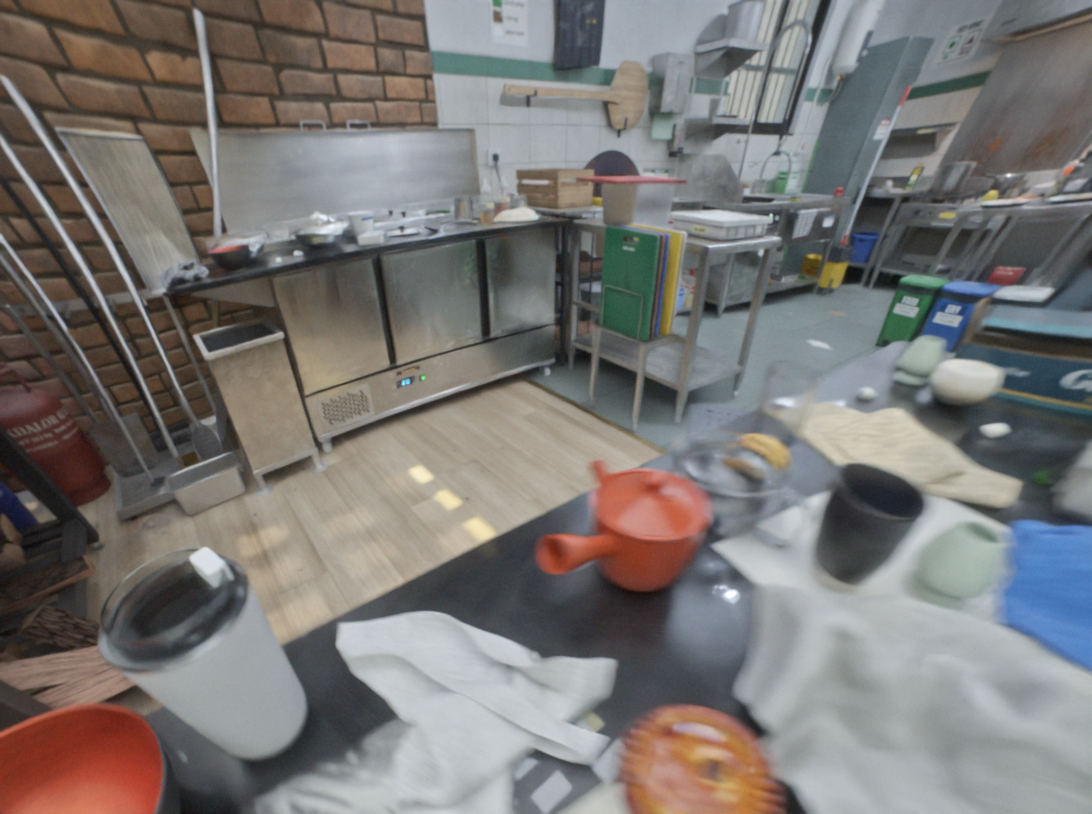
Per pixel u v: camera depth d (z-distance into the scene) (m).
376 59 2.051
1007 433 0.643
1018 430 0.649
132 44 1.666
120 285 1.944
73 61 1.619
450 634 0.392
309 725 0.336
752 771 0.259
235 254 1.560
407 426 2.423
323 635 0.396
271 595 1.595
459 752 0.294
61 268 1.819
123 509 1.867
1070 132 3.904
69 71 1.626
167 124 1.789
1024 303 2.699
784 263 4.936
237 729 0.271
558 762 0.316
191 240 1.970
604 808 0.292
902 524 0.338
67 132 1.664
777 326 3.674
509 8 2.245
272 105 1.932
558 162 2.851
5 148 1.571
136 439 2.065
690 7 2.806
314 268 1.785
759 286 2.201
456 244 2.038
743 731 0.279
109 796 0.278
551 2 2.342
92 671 1.137
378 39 2.022
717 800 0.247
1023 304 2.704
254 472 1.969
